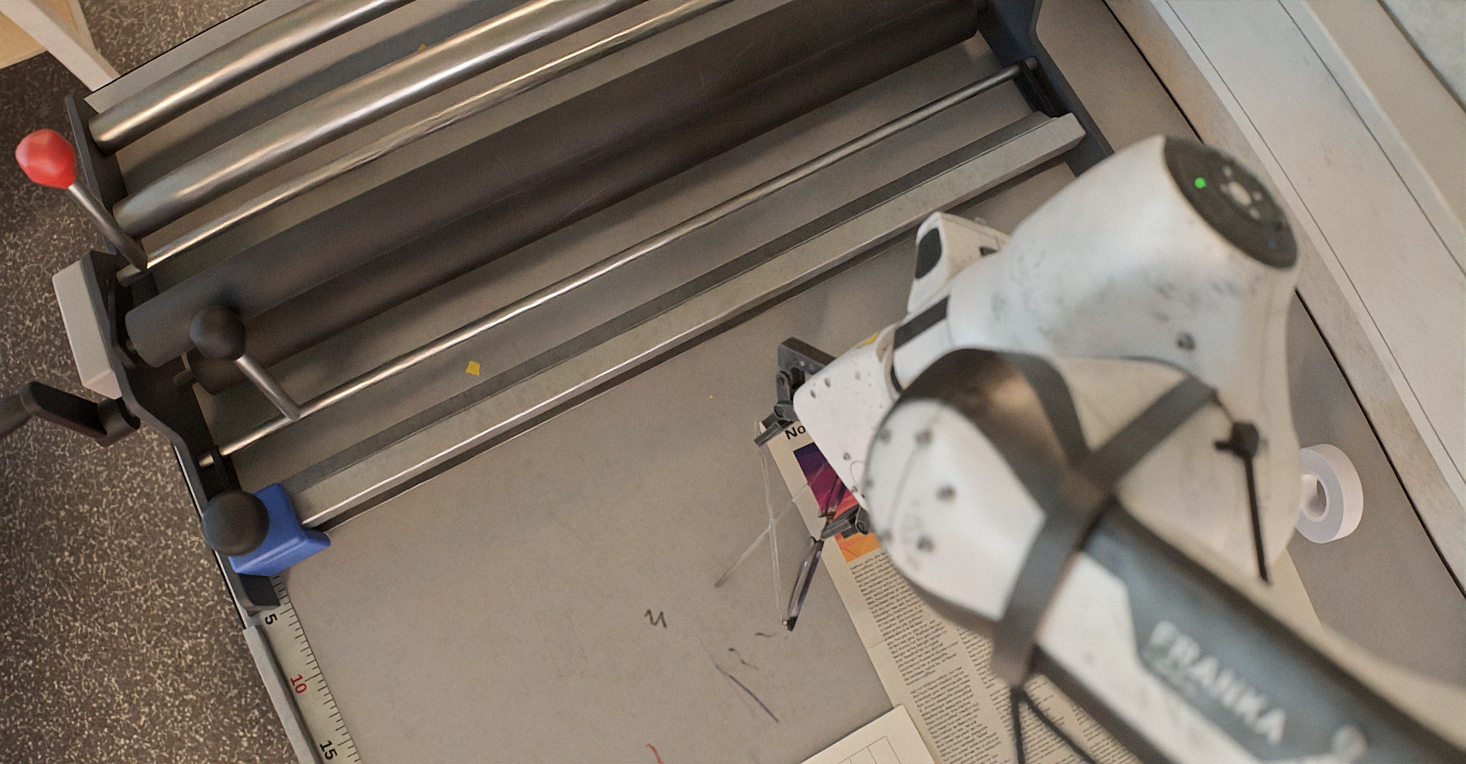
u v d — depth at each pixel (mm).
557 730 617
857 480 551
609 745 616
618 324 639
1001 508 281
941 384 310
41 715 1419
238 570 570
